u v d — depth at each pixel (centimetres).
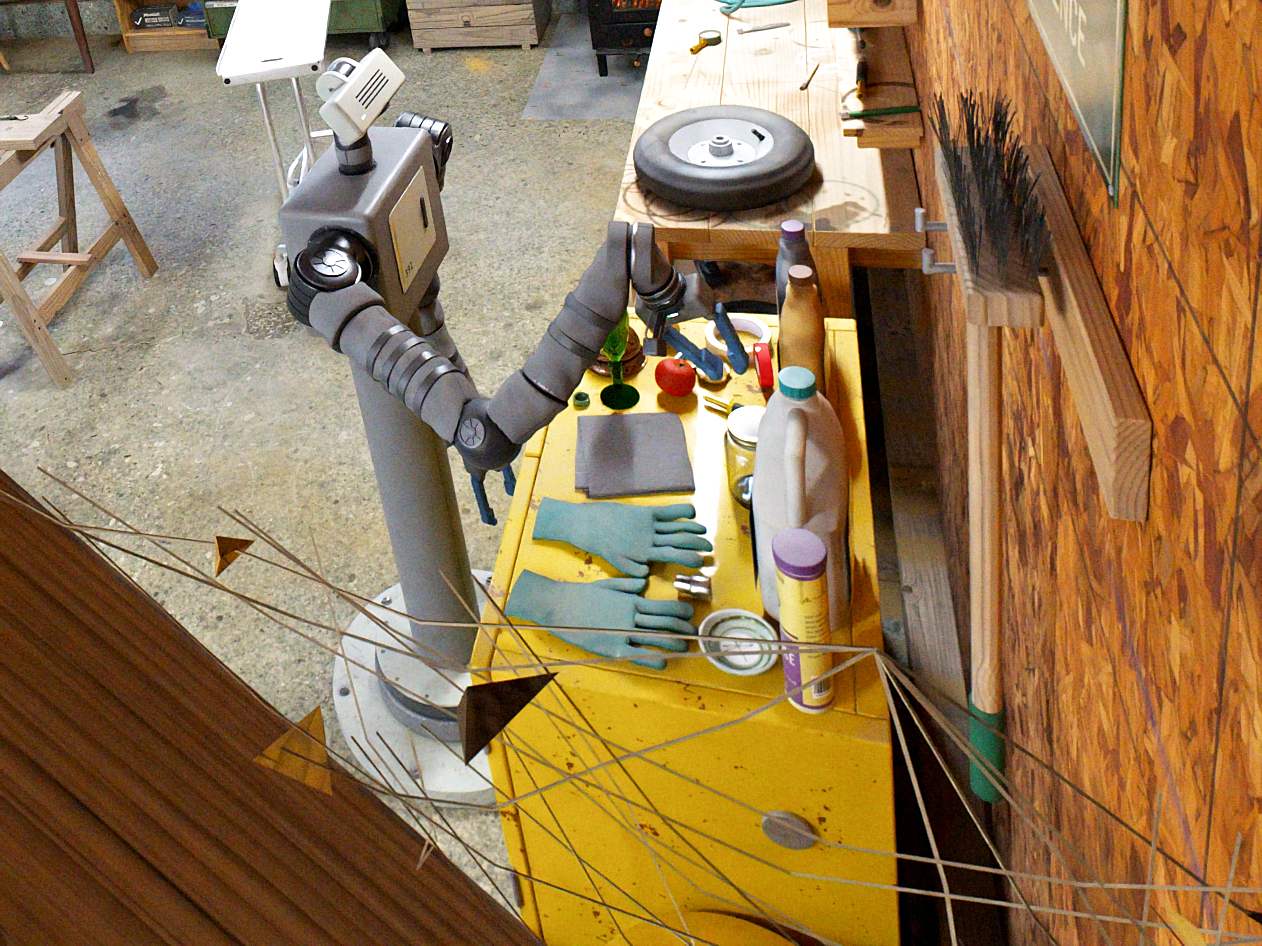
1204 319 60.0
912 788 195.8
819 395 153.9
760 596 157.3
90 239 471.7
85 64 639.1
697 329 209.2
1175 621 68.6
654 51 320.1
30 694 27.7
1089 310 80.3
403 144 215.3
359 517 306.2
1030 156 98.1
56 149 427.1
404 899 29.3
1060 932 116.3
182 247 451.0
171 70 621.2
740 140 259.0
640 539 167.7
